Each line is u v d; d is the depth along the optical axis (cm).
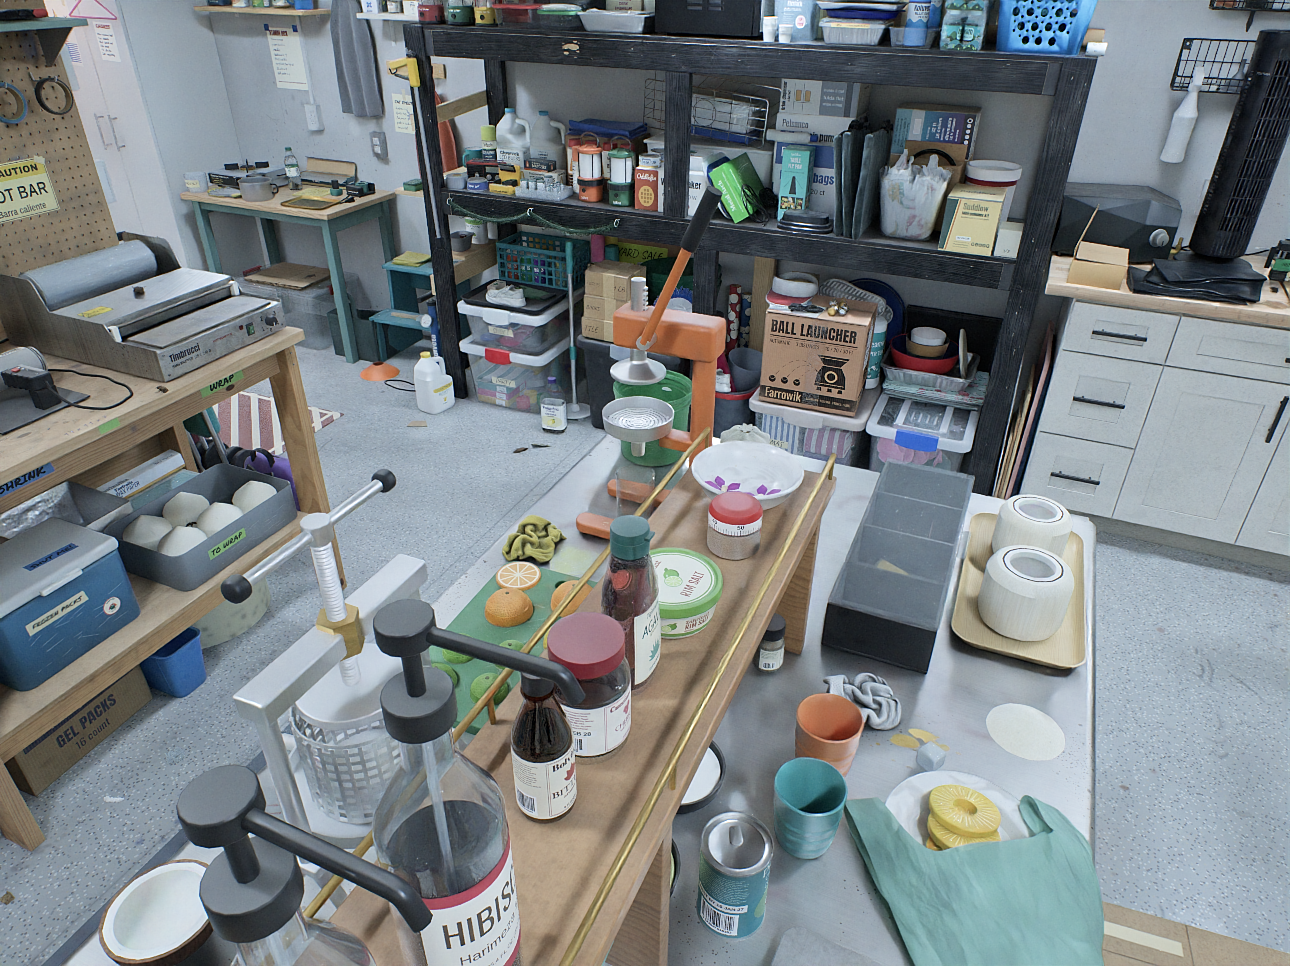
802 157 306.8
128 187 442.4
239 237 477.9
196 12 425.9
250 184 411.1
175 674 238.2
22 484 185.3
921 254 293.6
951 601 139.5
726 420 364.3
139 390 206.8
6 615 196.0
